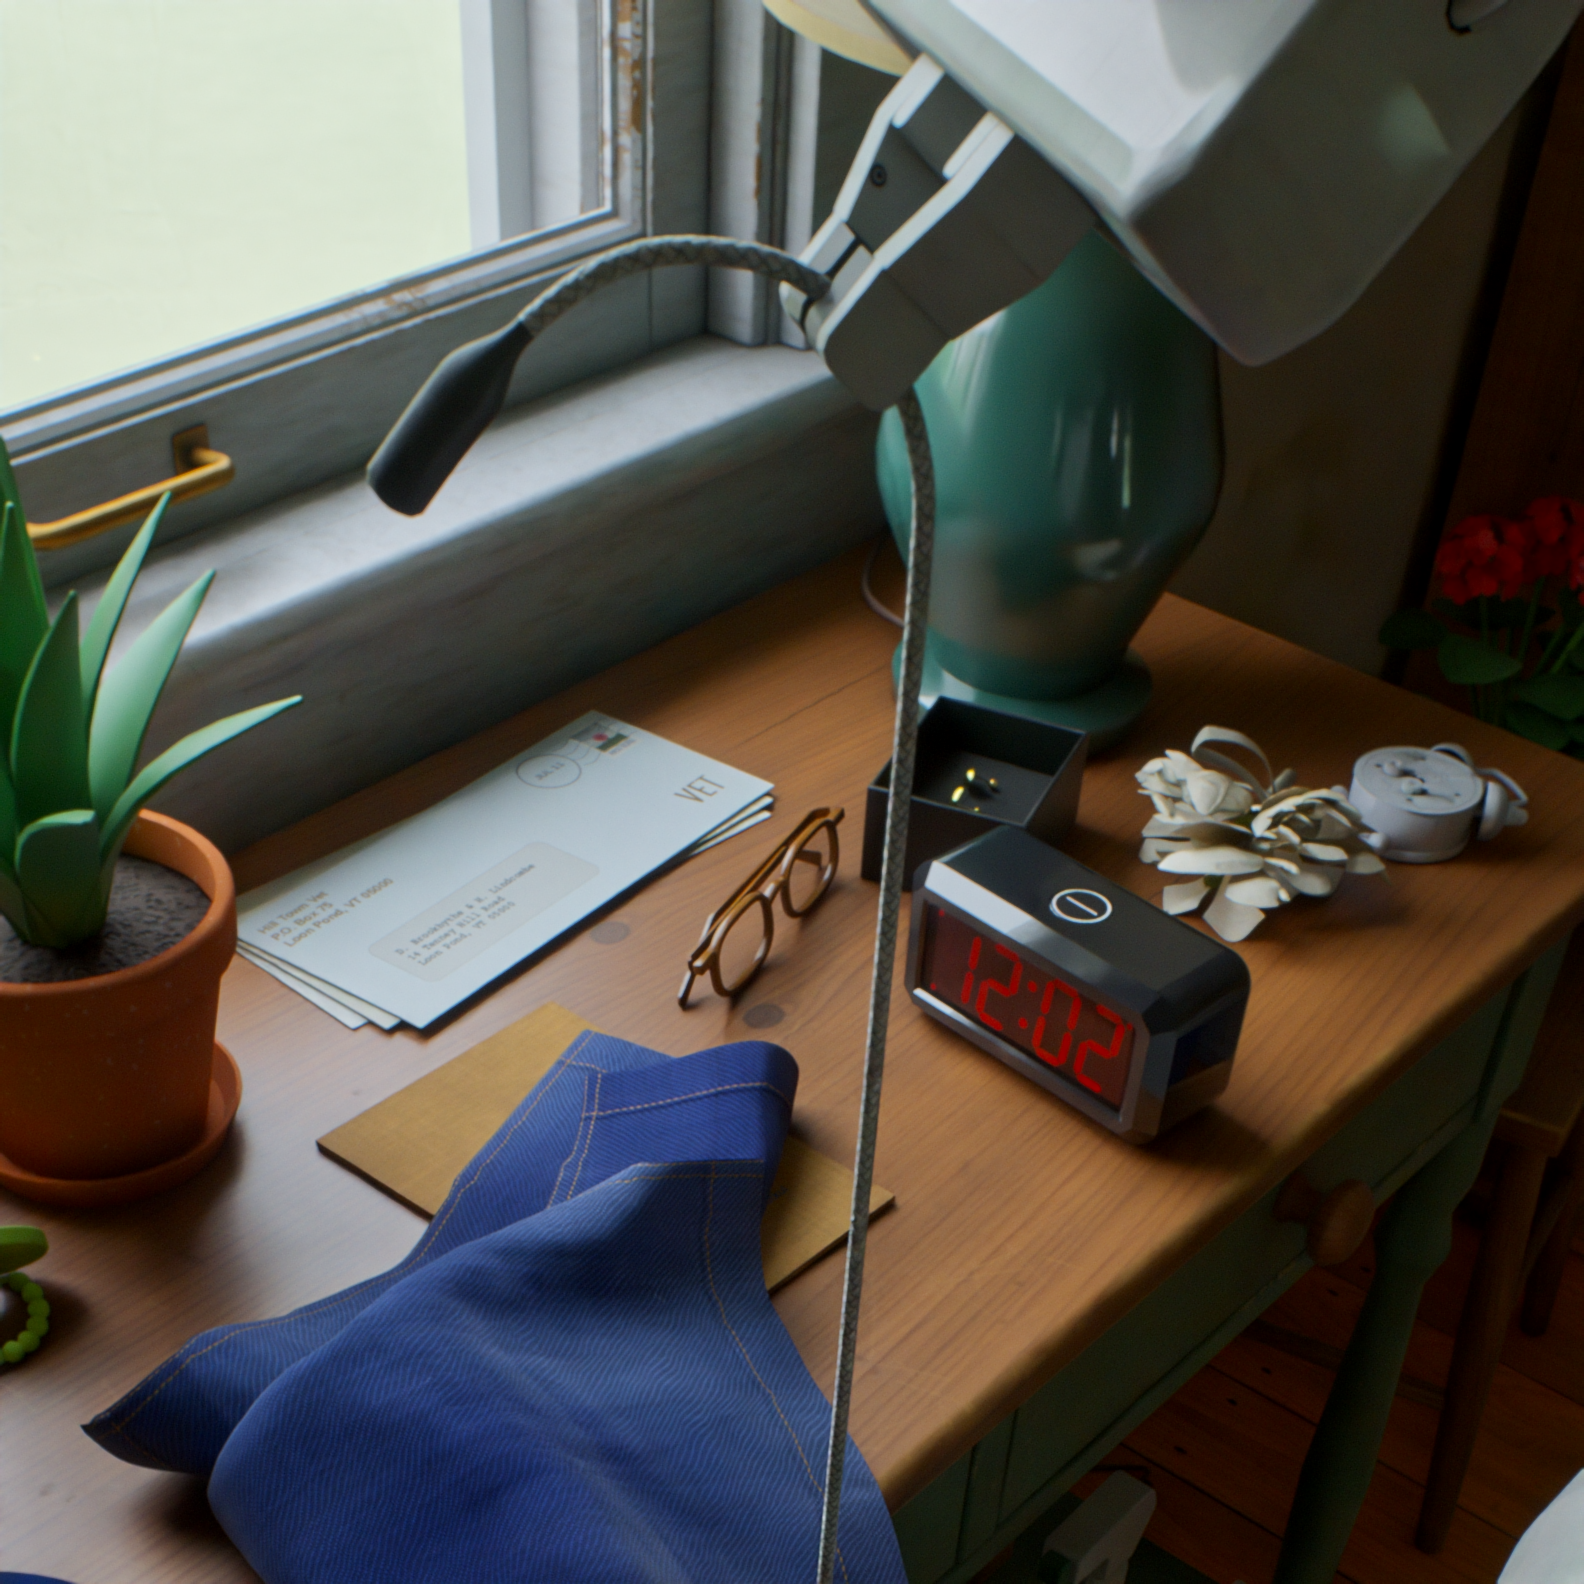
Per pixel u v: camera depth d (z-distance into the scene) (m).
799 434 1.130
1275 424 1.576
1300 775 1.091
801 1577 0.738
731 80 1.064
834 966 0.964
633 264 0.403
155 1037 0.792
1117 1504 1.338
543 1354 0.746
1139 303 0.945
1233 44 0.323
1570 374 1.684
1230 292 0.335
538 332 0.409
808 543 1.220
